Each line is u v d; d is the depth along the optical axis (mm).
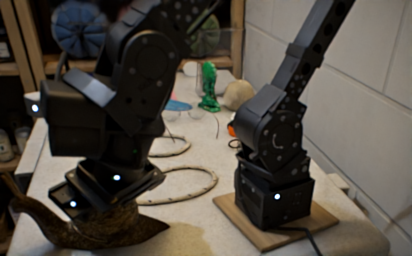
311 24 474
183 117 974
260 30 1234
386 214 716
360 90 745
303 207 595
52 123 357
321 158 940
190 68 1277
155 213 616
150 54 355
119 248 542
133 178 463
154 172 501
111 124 390
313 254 548
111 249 539
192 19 383
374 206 750
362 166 772
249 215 579
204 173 732
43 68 1278
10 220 1780
